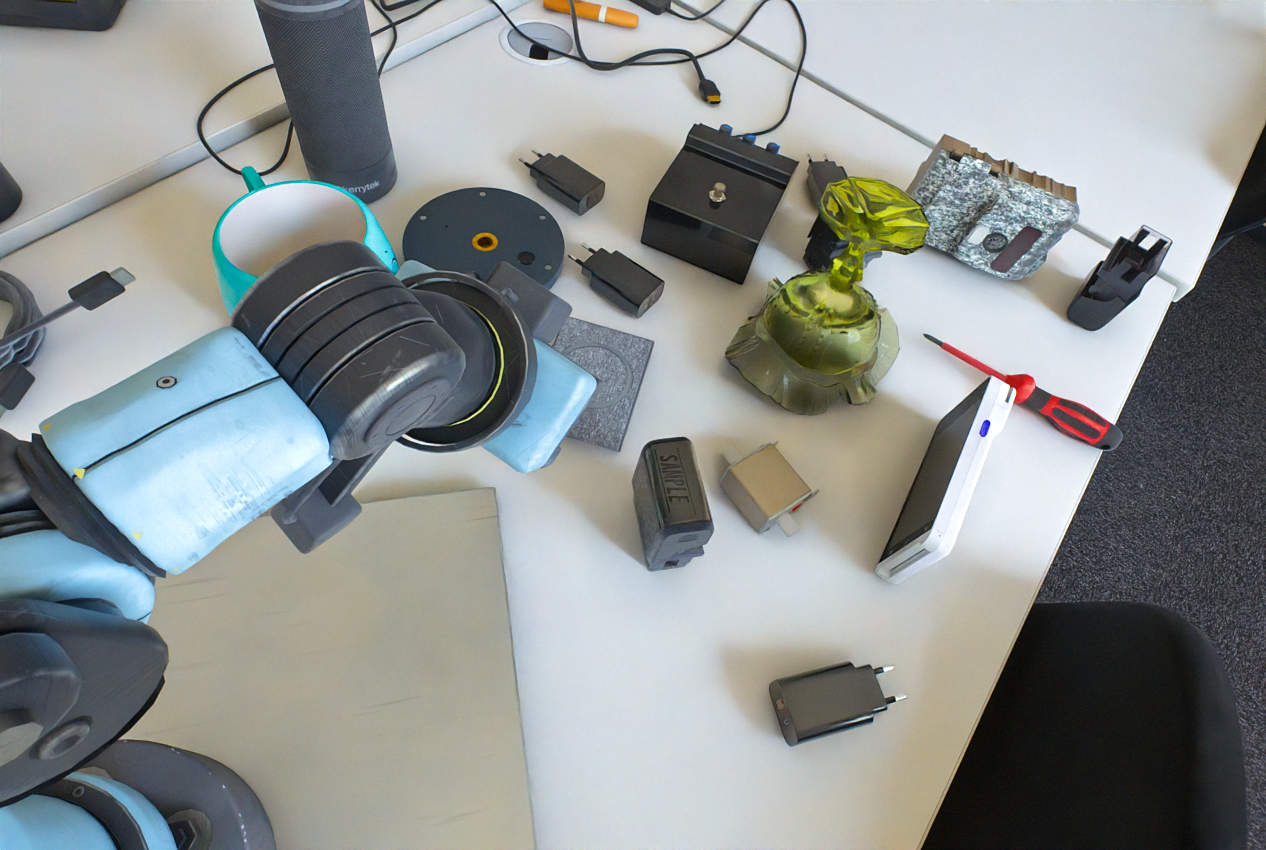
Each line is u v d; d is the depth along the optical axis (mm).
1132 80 960
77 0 681
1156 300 736
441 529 485
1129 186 827
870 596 519
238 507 173
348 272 189
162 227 612
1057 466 604
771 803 437
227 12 758
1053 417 615
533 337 303
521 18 854
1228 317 1837
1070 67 956
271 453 174
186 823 336
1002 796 481
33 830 247
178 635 428
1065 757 463
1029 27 1000
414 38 777
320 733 410
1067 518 578
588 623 481
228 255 500
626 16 859
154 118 658
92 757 160
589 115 772
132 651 144
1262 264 1975
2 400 494
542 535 510
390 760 408
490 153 718
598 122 768
